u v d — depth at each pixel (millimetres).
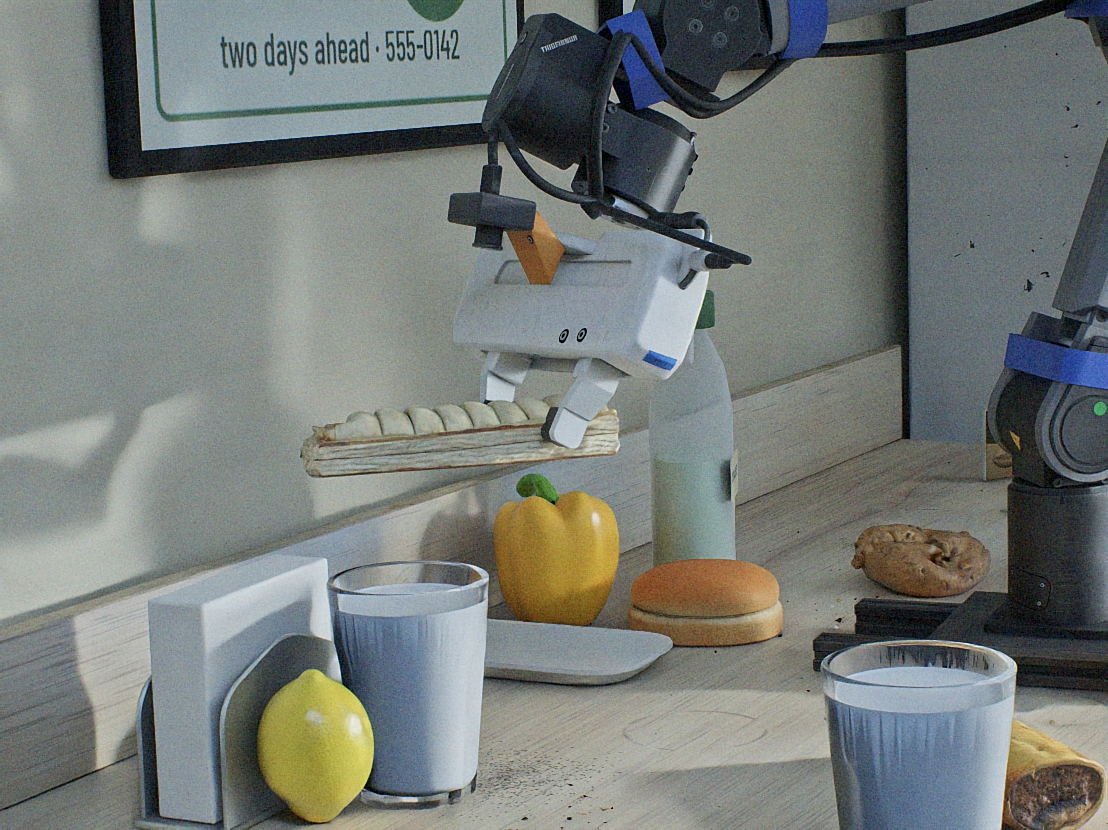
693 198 2013
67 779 1302
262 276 1504
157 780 1233
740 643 1553
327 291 1565
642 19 1337
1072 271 1450
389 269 1626
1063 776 1170
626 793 1256
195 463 1455
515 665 1470
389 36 1586
